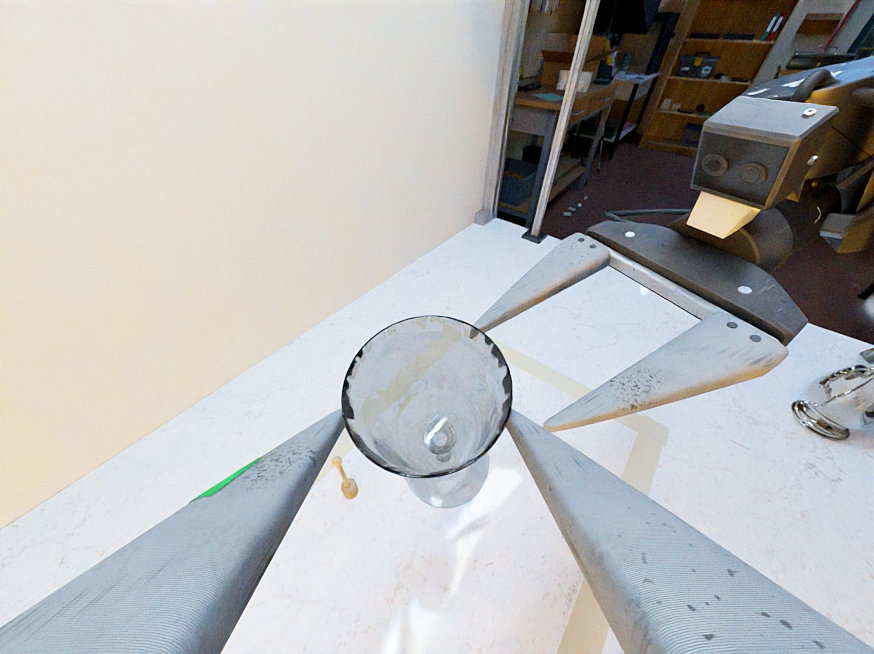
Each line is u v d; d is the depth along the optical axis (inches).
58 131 12.17
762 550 16.02
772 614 2.15
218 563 2.53
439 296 30.13
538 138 127.16
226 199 17.61
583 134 149.21
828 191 7.89
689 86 148.70
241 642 13.40
